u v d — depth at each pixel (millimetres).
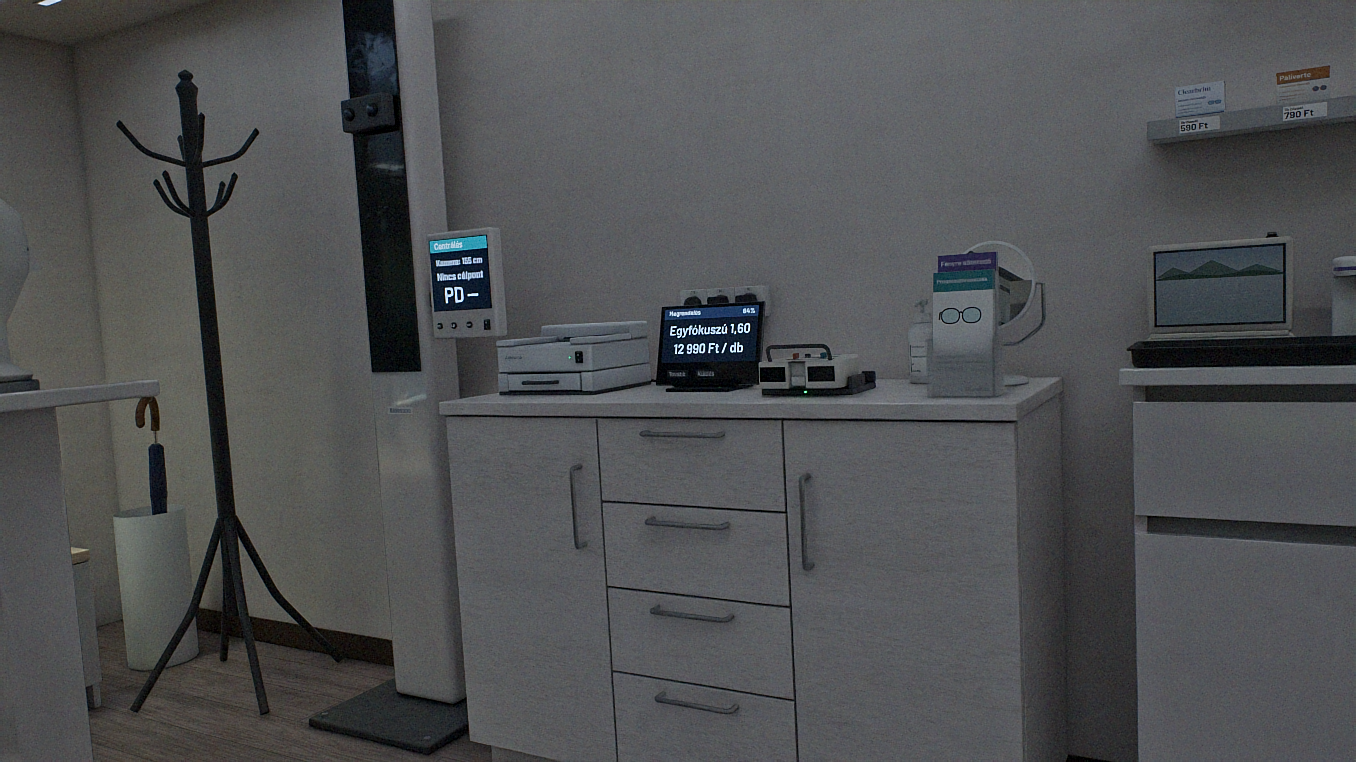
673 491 1865
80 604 2683
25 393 1558
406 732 2408
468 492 2123
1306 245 1705
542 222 2509
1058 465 1900
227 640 3000
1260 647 1415
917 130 2016
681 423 1842
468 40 2569
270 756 2365
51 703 1730
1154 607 1480
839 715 1740
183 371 3308
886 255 2074
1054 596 1851
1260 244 1642
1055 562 1863
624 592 1945
